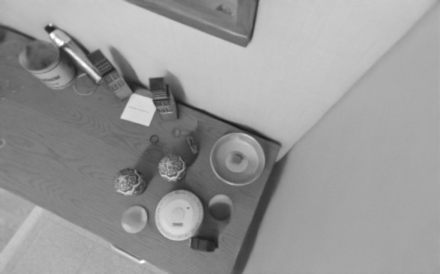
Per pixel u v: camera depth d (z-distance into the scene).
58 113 0.601
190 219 0.483
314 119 0.439
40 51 0.602
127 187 0.457
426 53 0.186
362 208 0.175
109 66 0.518
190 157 0.563
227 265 0.490
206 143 0.574
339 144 0.275
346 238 0.178
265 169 0.553
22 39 0.672
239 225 0.514
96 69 0.520
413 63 0.198
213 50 0.389
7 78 0.632
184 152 0.567
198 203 0.504
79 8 0.457
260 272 0.374
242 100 0.489
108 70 0.518
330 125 0.343
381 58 0.270
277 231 0.375
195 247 0.426
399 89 0.200
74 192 0.538
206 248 0.424
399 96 0.195
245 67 0.391
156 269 1.209
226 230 0.511
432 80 0.164
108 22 0.454
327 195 0.244
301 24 0.280
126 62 0.570
